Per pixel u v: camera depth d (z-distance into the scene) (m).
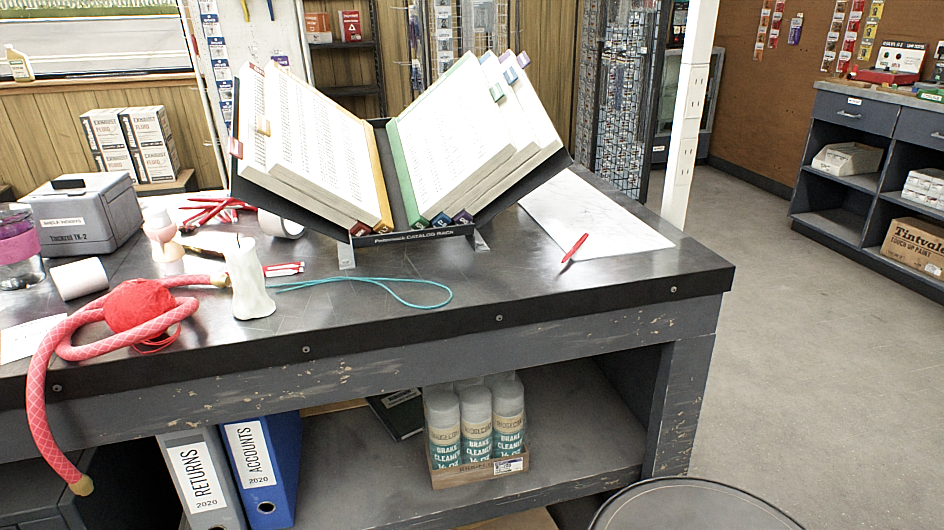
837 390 2.203
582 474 1.194
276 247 1.057
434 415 1.086
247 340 0.778
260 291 0.819
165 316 0.735
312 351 0.812
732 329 2.601
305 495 1.155
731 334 2.565
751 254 3.314
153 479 1.216
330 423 1.346
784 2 3.892
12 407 0.730
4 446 0.757
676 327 0.994
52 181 1.011
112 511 1.014
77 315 0.775
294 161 0.855
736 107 4.508
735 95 4.500
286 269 0.952
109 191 1.041
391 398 1.400
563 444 1.273
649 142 2.717
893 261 2.957
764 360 2.385
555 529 1.388
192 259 1.015
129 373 0.752
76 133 3.919
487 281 0.922
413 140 1.073
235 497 1.019
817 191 3.548
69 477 0.749
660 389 1.084
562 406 1.387
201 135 4.137
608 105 3.392
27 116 3.798
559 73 4.651
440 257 1.006
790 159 4.044
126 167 3.809
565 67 4.642
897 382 2.240
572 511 1.602
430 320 0.842
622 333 0.966
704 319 1.004
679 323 0.992
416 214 0.982
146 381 0.764
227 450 0.977
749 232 3.606
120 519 1.040
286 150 0.856
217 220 1.186
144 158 3.811
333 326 0.806
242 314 0.816
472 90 1.014
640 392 1.312
